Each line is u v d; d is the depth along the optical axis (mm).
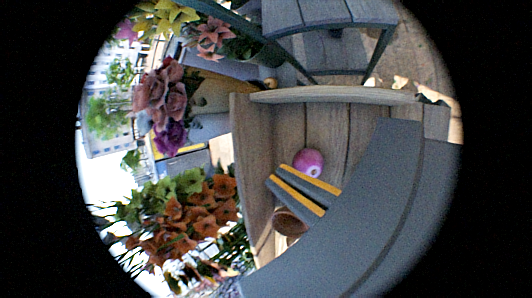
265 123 322
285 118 334
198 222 248
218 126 355
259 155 311
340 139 268
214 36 289
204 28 263
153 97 157
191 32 288
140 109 142
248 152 276
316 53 542
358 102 219
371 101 179
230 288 336
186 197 292
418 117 140
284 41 631
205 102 245
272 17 223
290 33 245
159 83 148
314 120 295
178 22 158
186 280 205
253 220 305
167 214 205
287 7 193
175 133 231
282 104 331
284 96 220
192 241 192
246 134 266
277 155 368
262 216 342
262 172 327
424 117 129
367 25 135
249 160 280
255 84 571
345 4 123
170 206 227
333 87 171
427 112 121
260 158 315
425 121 128
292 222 330
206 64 525
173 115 200
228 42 418
